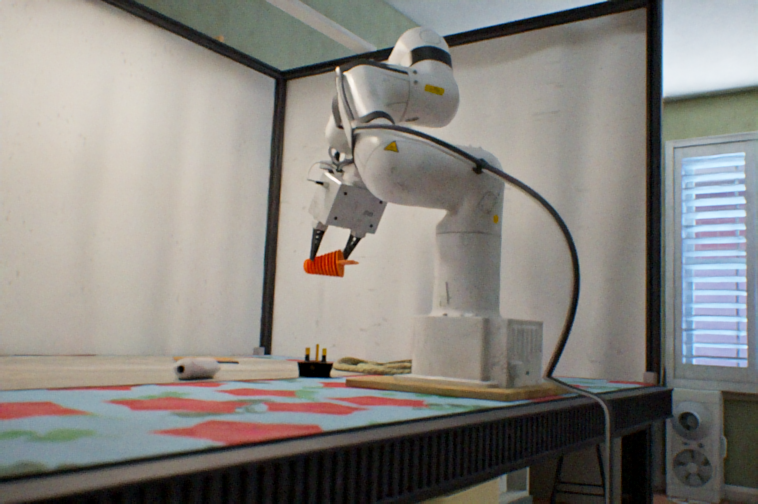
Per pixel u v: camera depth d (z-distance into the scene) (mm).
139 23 1441
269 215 1708
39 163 1273
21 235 1247
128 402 587
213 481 353
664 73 4261
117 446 380
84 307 1341
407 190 841
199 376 839
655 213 1220
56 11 1301
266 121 1749
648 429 1168
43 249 1272
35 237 1265
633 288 1268
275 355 1682
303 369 964
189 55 1559
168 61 1507
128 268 1400
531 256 1361
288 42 2910
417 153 840
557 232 1345
